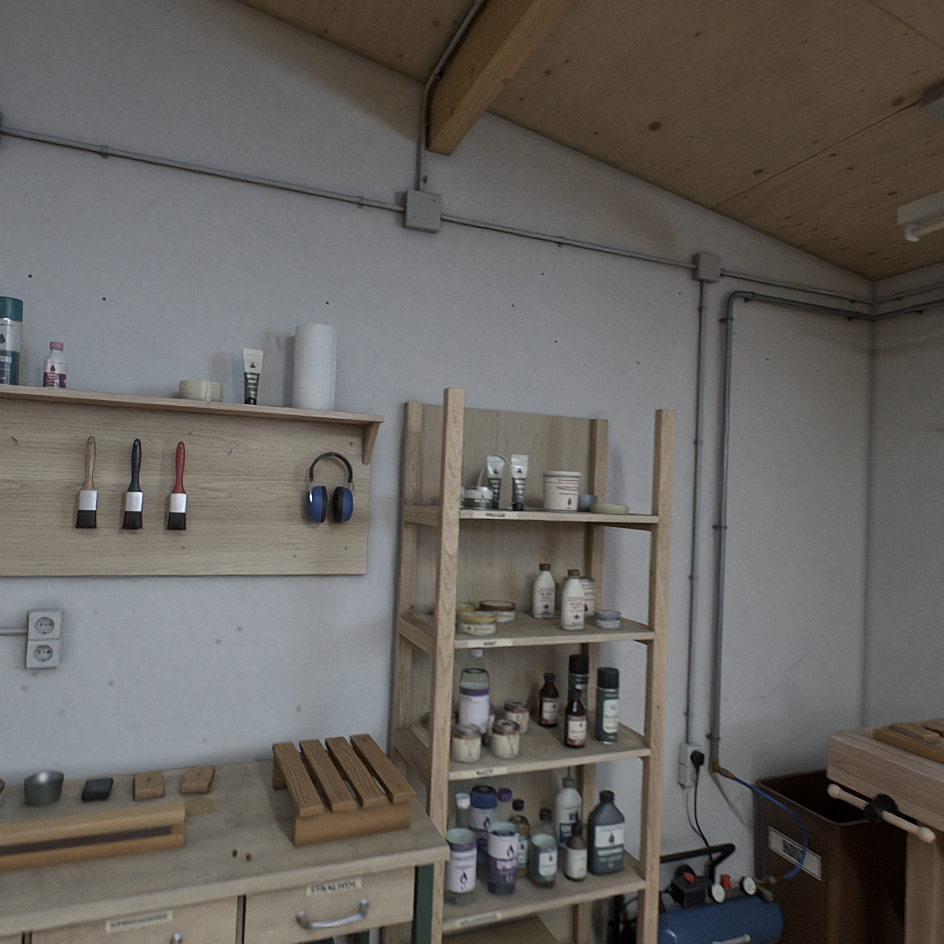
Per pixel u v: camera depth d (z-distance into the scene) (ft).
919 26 5.069
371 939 6.554
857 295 9.029
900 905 7.485
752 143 6.770
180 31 6.004
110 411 5.686
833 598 8.819
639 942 6.298
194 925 4.275
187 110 6.019
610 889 6.113
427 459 6.786
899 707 8.525
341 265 6.508
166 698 5.912
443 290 6.886
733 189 7.621
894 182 6.952
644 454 7.762
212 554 5.968
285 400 6.305
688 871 7.733
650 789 6.281
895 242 8.064
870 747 6.375
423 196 6.672
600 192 7.579
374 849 4.712
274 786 5.556
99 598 5.730
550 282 7.337
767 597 8.411
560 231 7.388
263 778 5.769
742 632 8.261
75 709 5.658
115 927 4.111
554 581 7.299
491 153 7.096
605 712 6.362
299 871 4.418
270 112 6.280
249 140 6.209
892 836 7.399
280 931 4.465
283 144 6.320
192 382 5.581
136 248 5.859
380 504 6.626
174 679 5.937
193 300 6.022
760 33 5.412
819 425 8.757
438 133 6.511
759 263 8.414
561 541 7.335
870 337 9.111
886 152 6.524
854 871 7.204
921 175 6.761
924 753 6.158
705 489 8.076
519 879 6.196
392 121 6.707
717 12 5.291
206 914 4.301
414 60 6.510
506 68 5.451
